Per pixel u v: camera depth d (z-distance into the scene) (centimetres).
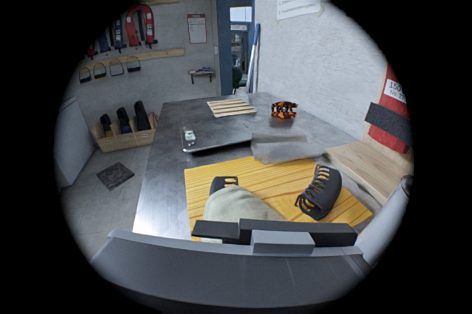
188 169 34.7
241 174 32.9
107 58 169.3
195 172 33.8
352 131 46.4
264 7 74.7
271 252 5.4
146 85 202.4
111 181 155.4
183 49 191.1
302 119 57.8
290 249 5.3
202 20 179.9
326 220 23.3
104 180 156.6
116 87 191.2
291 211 25.1
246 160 37.0
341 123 49.9
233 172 33.5
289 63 68.5
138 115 203.2
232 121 52.9
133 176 167.7
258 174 32.8
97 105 194.1
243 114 63.3
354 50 38.9
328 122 55.2
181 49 190.5
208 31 189.4
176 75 207.6
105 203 135.7
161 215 25.3
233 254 5.2
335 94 49.6
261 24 82.0
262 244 5.3
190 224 23.7
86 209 128.4
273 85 85.5
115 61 173.2
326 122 55.4
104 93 189.7
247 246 5.7
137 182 159.8
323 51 49.6
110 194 145.3
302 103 66.5
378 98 33.3
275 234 5.7
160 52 185.0
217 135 44.6
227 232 6.3
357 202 25.7
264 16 77.1
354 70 41.0
